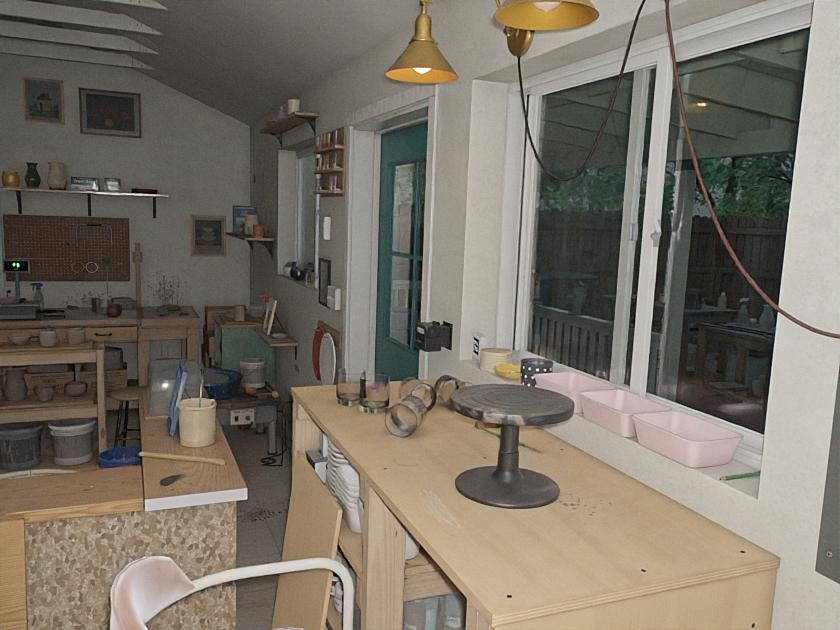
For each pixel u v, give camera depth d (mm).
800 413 1157
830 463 1106
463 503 1367
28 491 2132
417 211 3063
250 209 5955
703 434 1493
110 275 5948
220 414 4599
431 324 2388
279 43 3583
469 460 1609
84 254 5851
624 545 1216
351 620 1500
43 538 2039
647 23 1537
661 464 1461
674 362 4950
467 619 1076
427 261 2549
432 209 2513
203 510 2202
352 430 1799
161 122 5949
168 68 5235
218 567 2247
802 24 1317
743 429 1462
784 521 1190
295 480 2146
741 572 1165
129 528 2126
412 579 1626
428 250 2539
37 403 4097
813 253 1129
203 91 5545
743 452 1421
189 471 2326
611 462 1613
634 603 1091
